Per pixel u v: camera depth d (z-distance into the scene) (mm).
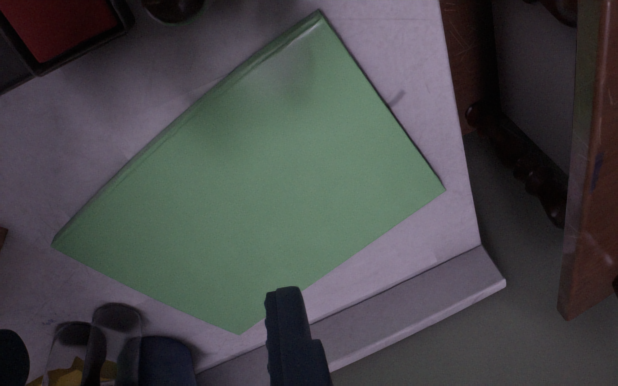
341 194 263
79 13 119
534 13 350
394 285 371
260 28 182
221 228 226
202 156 194
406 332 339
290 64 193
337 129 232
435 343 344
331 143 236
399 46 231
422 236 348
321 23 189
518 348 335
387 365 330
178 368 248
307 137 224
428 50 243
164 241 208
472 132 559
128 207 183
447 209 343
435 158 301
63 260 181
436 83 261
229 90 183
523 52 401
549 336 340
